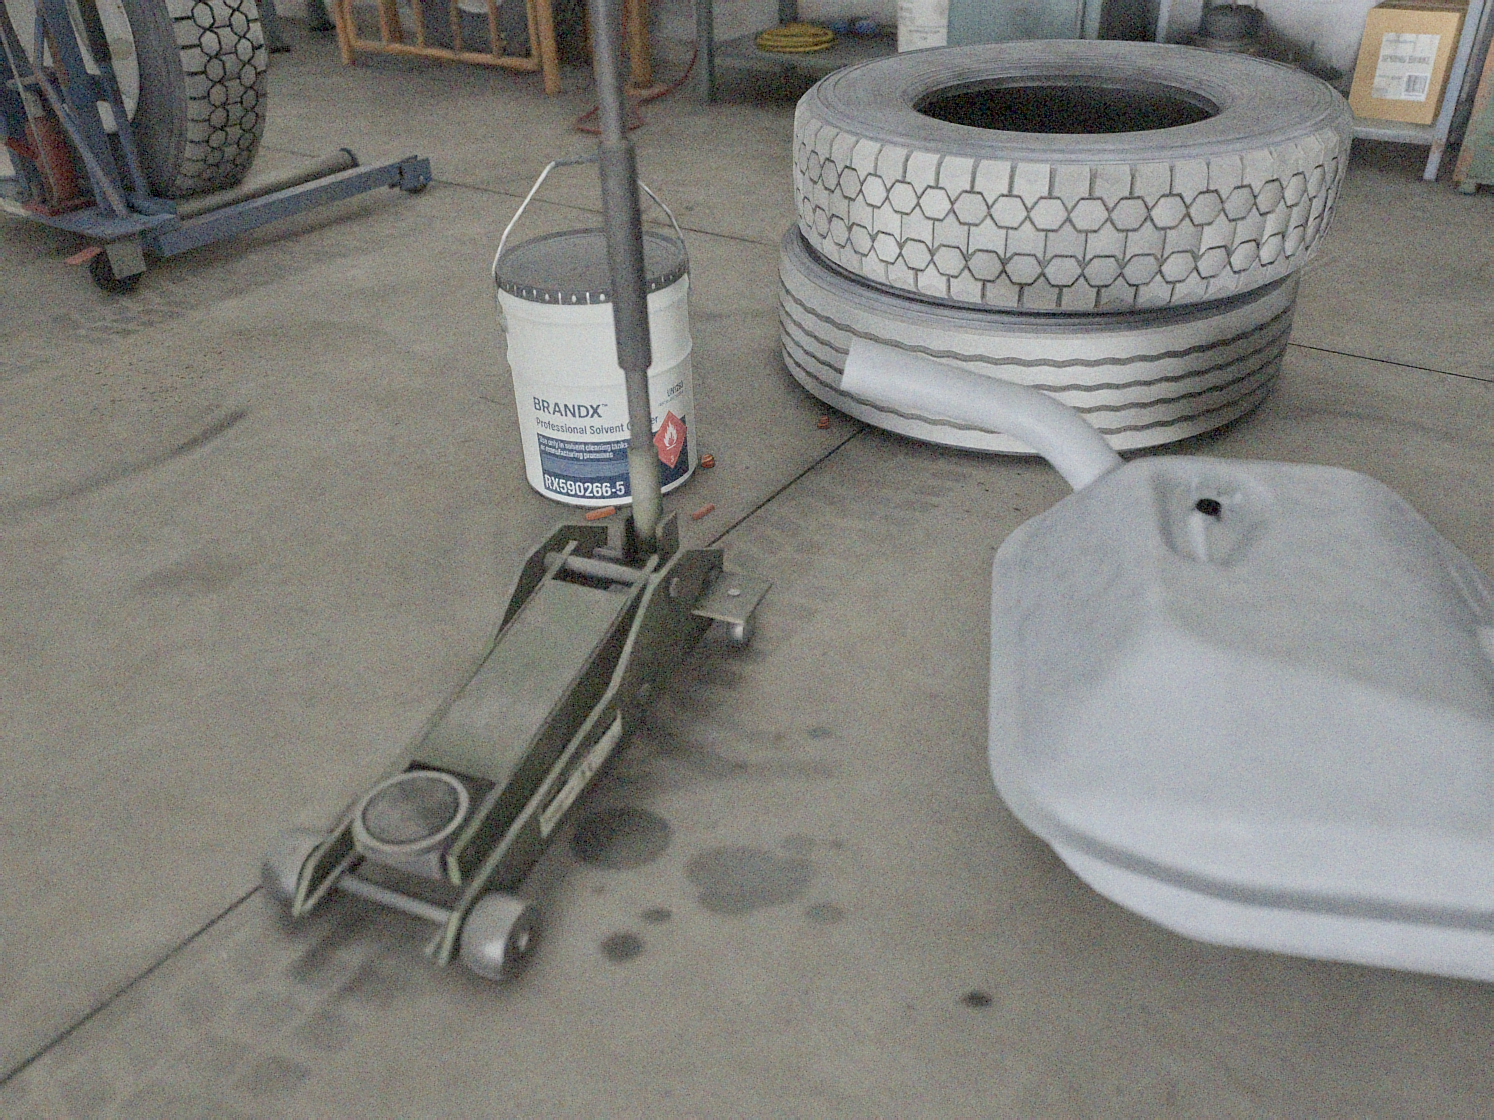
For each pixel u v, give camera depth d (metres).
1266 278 2.166
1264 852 1.114
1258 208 2.070
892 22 4.896
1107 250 2.049
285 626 1.930
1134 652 1.230
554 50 4.952
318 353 2.846
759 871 1.469
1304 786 1.115
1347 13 4.006
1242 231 2.074
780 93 4.928
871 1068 1.244
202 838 1.548
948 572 1.995
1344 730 1.140
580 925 1.410
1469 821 1.087
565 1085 1.240
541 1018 1.307
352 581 2.032
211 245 3.537
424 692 1.779
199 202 3.459
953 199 2.082
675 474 2.233
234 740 1.704
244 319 3.042
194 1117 1.225
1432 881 1.098
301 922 1.428
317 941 1.404
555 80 5.005
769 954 1.367
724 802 1.569
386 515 2.210
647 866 1.482
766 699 1.739
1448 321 2.780
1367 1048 1.246
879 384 1.637
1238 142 2.032
